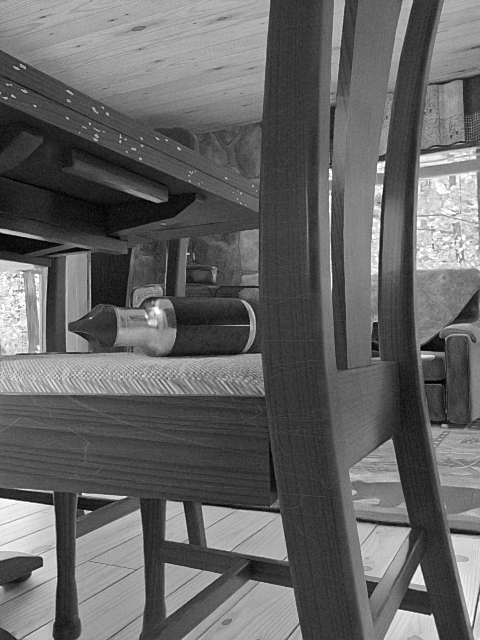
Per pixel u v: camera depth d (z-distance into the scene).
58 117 0.612
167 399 0.426
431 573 0.690
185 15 3.060
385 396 0.640
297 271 0.387
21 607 1.102
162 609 0.894
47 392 0.483
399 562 0.585
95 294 1.458
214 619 1.037
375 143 0.611
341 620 0.368
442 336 3.196
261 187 0.401
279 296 0.392
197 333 0.670
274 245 0.395
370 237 0.615
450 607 0.681
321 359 0.381
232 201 0.945
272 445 0.393
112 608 1.090
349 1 0.513
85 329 0.614
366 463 2.286
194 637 0.975
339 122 0.522
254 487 0.403
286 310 0.390
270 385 0.394
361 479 2.025
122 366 0.484
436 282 3.629
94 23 3.117
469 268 3.584
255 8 3.010
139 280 4.532
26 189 0.816
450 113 3.863
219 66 3.628
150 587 0.891
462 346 3.078
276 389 0.392
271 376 0.394
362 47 0.536
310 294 0.383
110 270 1.446
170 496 0.423
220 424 0.413
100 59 3.508
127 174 0.758
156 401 0.429
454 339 3.103
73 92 0.633
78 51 3.408
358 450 0.531
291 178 0.390
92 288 1.464
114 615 1.061
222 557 0.839
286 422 0.388
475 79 3.786
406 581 0.578
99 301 1.450
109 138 0.682
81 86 3.864
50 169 0.758
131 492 0.433
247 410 0.406
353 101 0.530
